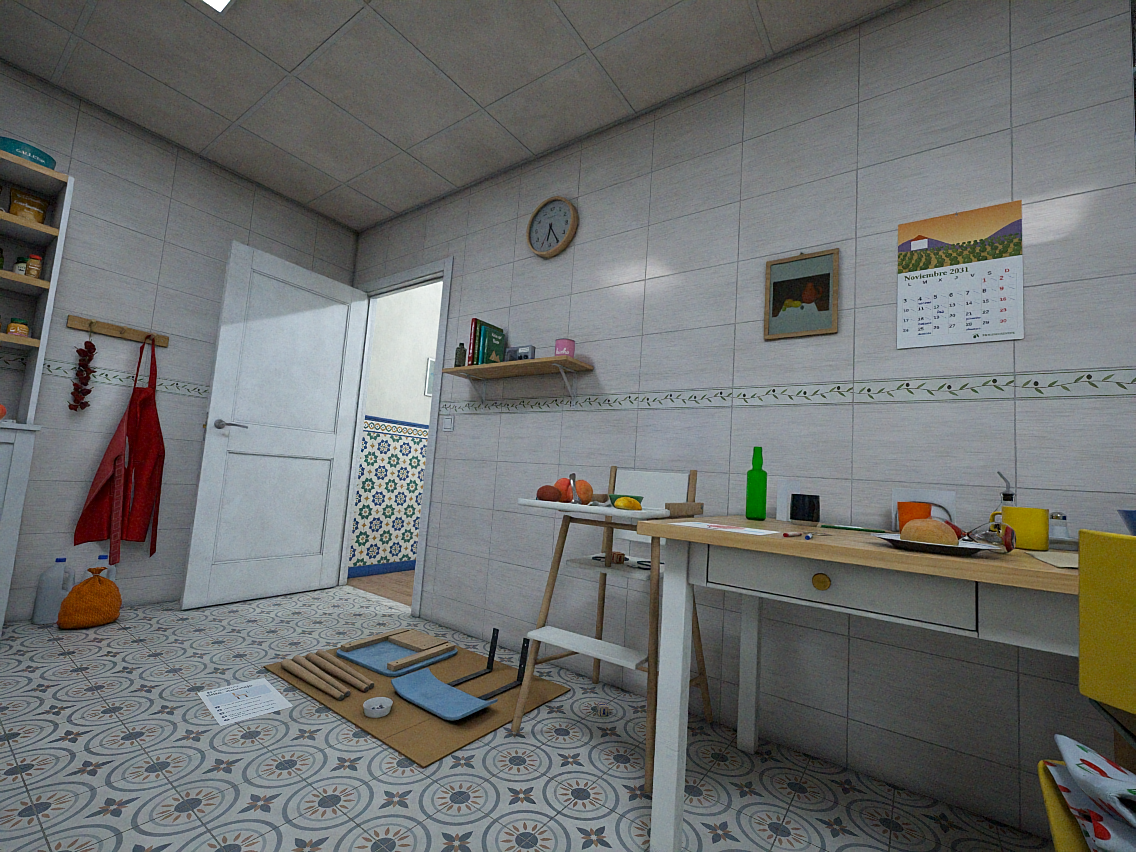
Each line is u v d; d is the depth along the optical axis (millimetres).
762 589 1023
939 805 1378
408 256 3234
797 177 1830
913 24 1664
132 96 2397
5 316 2242
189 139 2696
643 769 1450
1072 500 1313
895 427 1562
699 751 1571
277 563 2978
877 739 1497
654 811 1091
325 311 3226
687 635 1119
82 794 1181
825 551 911
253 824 1124
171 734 1456
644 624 1979
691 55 1948
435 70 2108
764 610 1724
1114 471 1274
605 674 2054
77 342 2434
